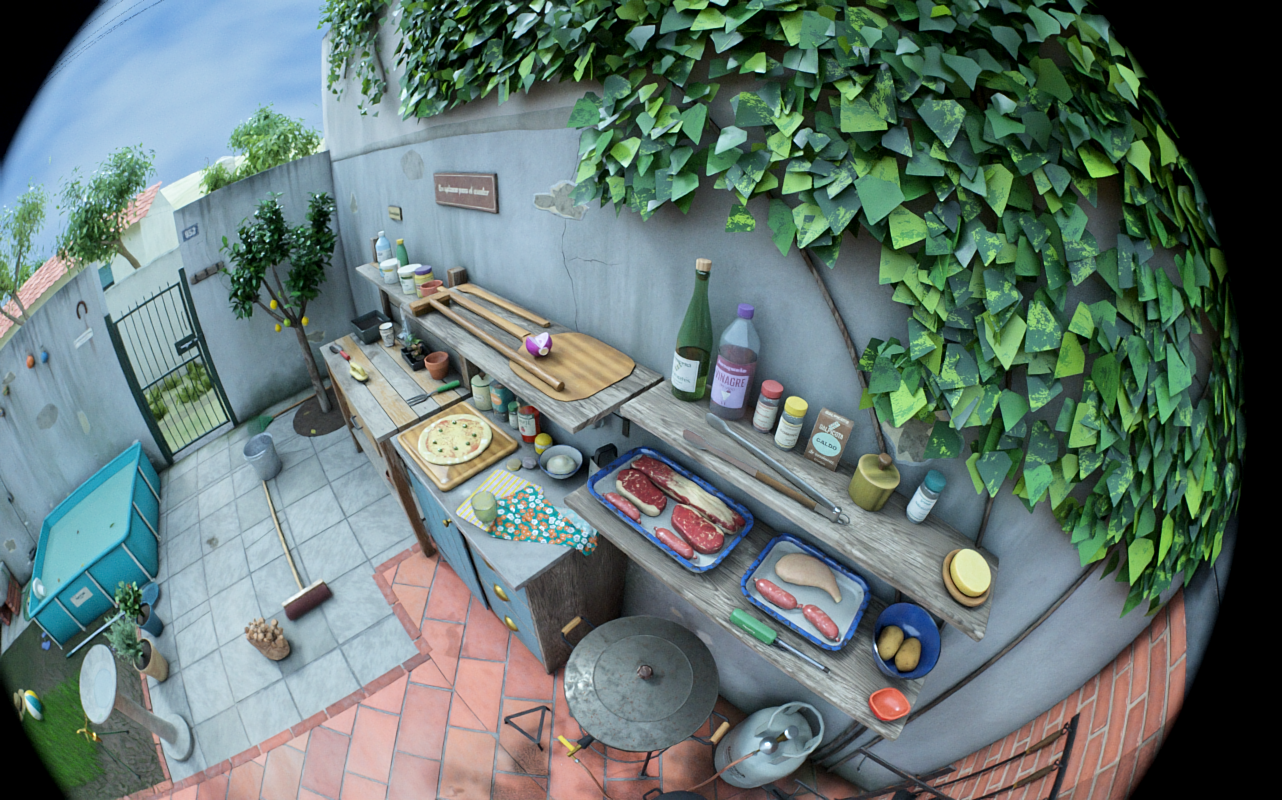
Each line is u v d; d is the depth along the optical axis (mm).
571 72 813
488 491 1491
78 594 1085
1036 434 424
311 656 1670
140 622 1314
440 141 1430
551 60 830
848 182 514
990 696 626
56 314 1135
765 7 423
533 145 1096
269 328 3044
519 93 1021
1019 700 540
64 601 936
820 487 772
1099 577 357
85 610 1134
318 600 1911
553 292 1336
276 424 3139
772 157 590
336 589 2016
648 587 1694
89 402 1701
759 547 1026
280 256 2299
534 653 1727
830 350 768
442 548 2050
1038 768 314
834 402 807
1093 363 333
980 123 323
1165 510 180
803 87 486
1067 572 436
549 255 1271
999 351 427
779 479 792
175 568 1855
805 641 811
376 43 1458
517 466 1581
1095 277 280
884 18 321
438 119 1367
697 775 1363
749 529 1017
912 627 757
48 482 1316
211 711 1217
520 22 706
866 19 334
